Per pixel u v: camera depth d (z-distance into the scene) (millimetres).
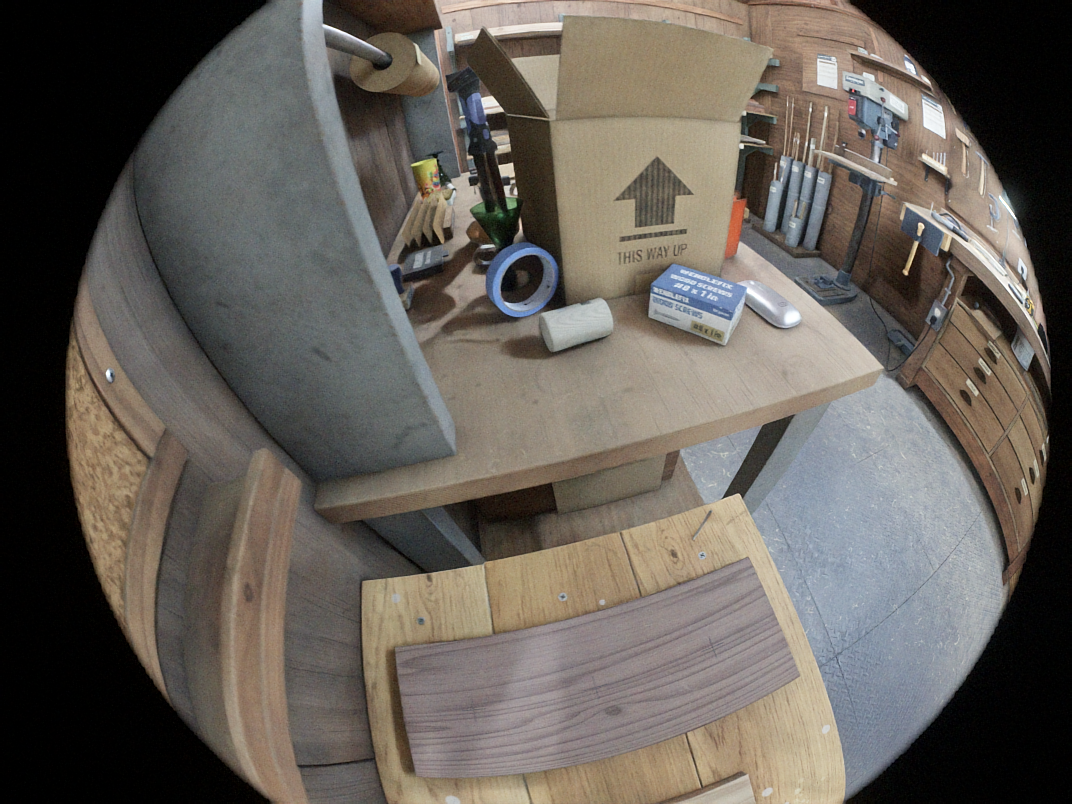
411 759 209
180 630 95
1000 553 601
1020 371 572
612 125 316
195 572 125
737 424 347
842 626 771
